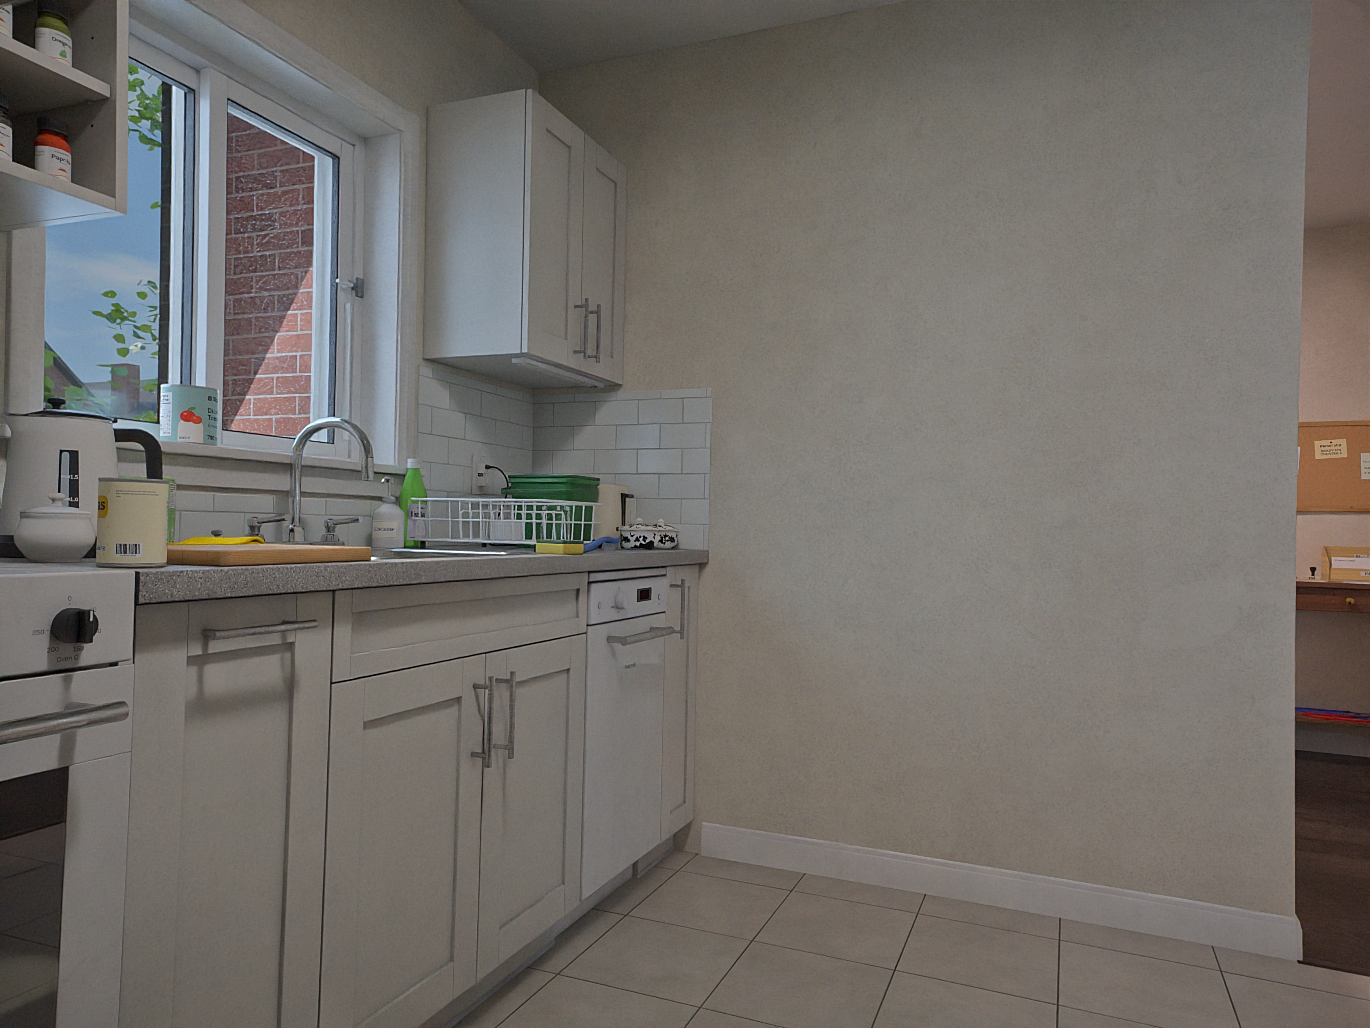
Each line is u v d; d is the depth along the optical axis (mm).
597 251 2756
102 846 1053
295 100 2261
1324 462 4401
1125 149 2381
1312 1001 2020
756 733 2725
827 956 2145
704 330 2811
